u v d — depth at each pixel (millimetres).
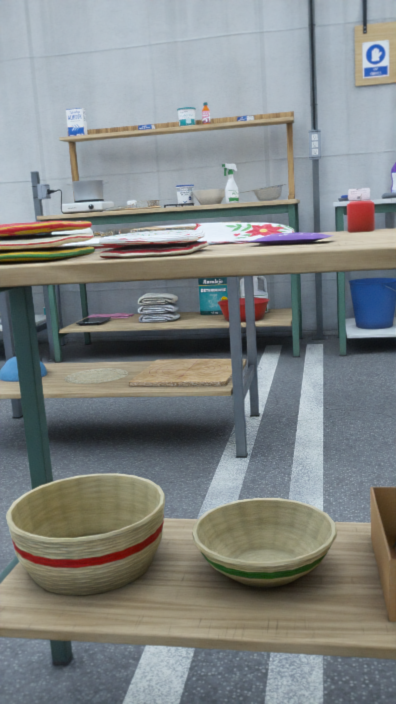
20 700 1243
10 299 1190
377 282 4116
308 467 2255
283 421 2756
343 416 2771
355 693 1207
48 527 1172
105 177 4549
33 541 989
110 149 4503
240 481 2175
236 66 4257
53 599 1013
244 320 3989
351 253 715
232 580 1034
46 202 4661
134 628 929
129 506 1197
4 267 788
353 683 1232
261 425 2723
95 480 1208
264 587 1005
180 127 4158
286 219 4398
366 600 960
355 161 4254
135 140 4462
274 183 4364
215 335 4630
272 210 3766
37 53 4462
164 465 2358
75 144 4453
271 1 4145
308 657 1309
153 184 4503
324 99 4211
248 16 4185
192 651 1349
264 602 971
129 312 4718
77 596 1017
